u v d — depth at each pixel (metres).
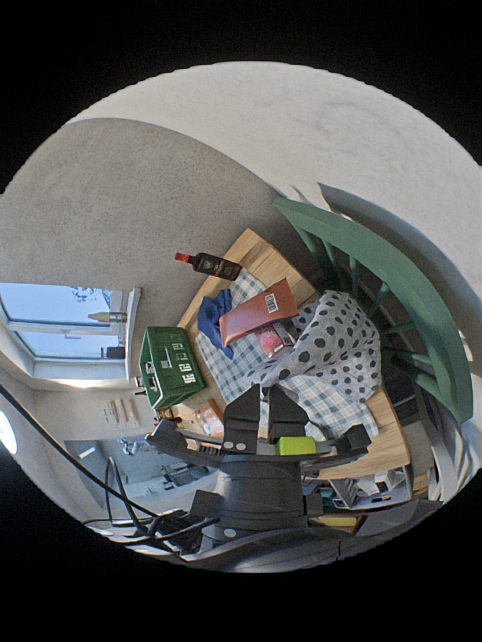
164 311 0.629
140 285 0.454
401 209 0.072
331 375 0.237
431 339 0.081
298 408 0.106
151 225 0.304
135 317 0.519
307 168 0.125
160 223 0.313
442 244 0.052
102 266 0.311
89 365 0.869
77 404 0.760
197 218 0.352
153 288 0.497
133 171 0.148
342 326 0.176
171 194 0.255
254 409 0.103
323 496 0.445
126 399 1.256
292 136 0.065
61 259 0.193
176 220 0.329
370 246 0.102
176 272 0.490
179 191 0.257
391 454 0.115
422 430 0.188
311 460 0.056
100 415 0.896
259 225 0.455
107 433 0.804
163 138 0.103
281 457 0.059
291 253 0.641
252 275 0.388
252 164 0.211
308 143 0.067
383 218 0.114
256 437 0.082
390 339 0.638
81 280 0.291
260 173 0.253
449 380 0.051
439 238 0.052
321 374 0.244
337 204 0.182
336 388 0.228
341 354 0.171
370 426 0.169
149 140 0.093
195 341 0.573
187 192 0.269
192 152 0.169
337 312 0.192
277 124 0.050
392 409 0.156
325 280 0.959
